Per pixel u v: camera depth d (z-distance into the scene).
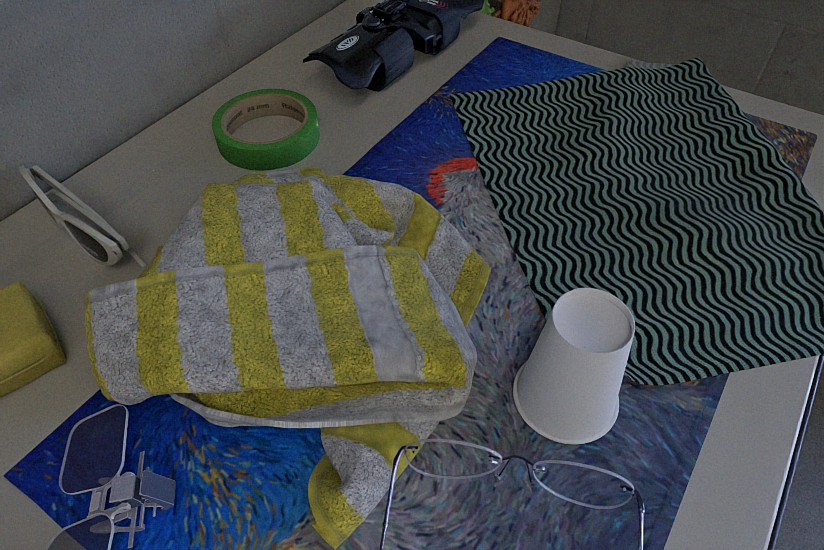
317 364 0.381
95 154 0.584
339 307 0.417
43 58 0.505
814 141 0.591
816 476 1.253
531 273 0.480
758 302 0.460
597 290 0.358
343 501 0.339
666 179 0.547
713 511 0.362
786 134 0.599
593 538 0.351
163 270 0.418
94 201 0.541
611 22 1.448
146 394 0.383
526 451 0.385
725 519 0.359
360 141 0.595
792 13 1.231
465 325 0.444
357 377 0.383
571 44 0.714
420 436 0.376
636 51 1.459
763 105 0.632
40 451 0.387
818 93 1.298
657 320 0.450
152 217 0.527
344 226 0.460
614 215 0.517
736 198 0.532
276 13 0.706
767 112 0.624
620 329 0.348
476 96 0.640
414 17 0.656
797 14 1.227
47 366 0.419
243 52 0.688
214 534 0.353
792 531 1.182
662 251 0.492
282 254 0.437
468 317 0.448
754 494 0.368
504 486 0.371
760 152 0.557
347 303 0.420
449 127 0.607
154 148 0.589
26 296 0.427
